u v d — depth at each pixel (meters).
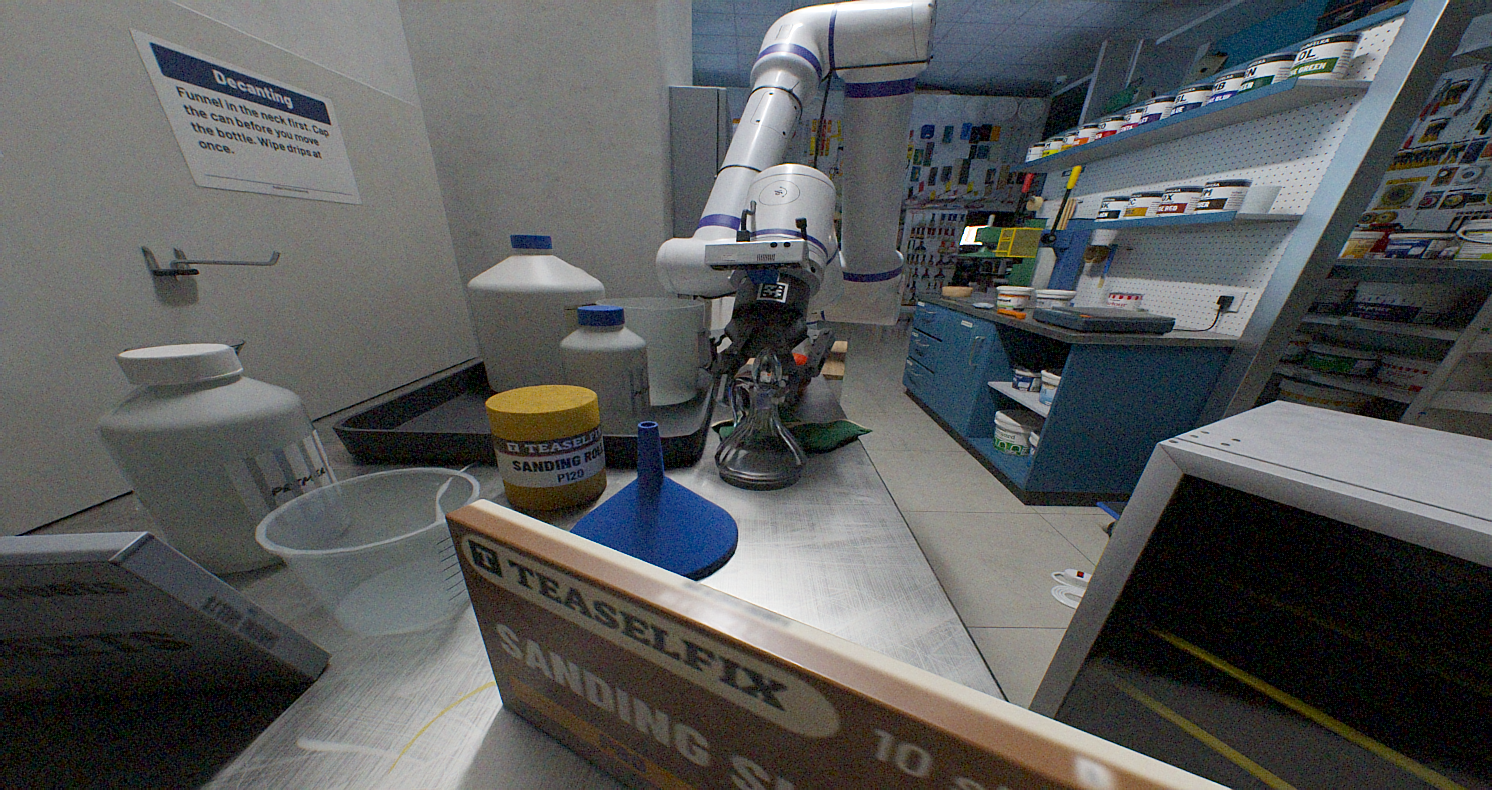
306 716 0.229
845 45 0.778
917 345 3.000
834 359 1.273
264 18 0.545
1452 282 2.273
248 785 0.199
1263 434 0.702
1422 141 3.750
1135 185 2.077
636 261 0.922
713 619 0.136
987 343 2.124
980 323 2.196
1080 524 1.761
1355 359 2.338
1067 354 2.129
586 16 0.754
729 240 0.667
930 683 0.118
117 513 0.390
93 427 0.394
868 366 4.123
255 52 0.509
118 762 0.207
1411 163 3.819
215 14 0.496
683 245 0.671
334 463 0.487
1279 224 1.503
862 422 2.756
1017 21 5.400
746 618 0.137
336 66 0.641
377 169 0.680
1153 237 1.973
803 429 0.558
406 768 0.208
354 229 0.645
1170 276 1.886
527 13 0.752
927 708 0.111
